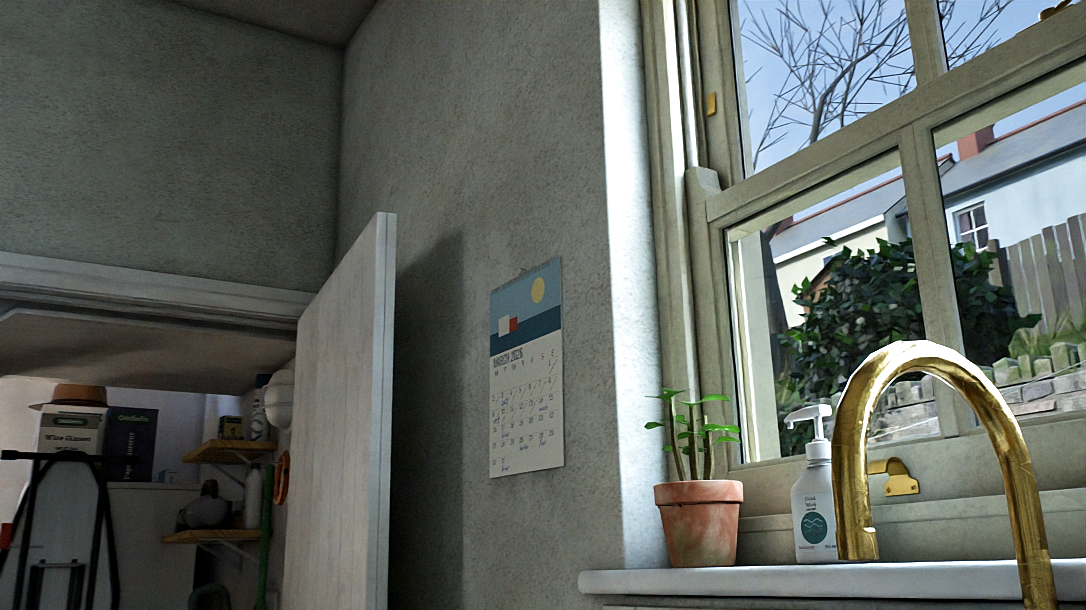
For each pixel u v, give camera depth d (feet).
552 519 4.474
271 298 7.731
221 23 8.189
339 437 5.879
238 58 8.189
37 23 7.357
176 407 12.436
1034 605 2.168
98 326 7.677
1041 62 2.965
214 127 7.909
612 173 4.465
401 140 7.046
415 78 6.946
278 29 8.424
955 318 3.148
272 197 8.024
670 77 4.609
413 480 6.022
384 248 5.493
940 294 3.179
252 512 8.818
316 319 7.035
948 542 2.935
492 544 4.973
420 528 5.828
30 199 7.000
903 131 3.391
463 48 6.199
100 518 9.641
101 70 7.528
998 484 2.891
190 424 12.475
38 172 7.078
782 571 3.051
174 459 12.257
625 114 4.612
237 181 7.894
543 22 5.219
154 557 10.021
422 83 6.801
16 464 11.298
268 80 8.288
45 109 7.223
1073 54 2.896
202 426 12.550
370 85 7.905
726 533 3.537
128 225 7.328
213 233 7.670
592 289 4.419
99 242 7.181
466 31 6.190
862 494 1.913
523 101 5.314
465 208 5.841
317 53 8.621
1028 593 2.183
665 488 3.599
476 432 5.309
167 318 7.654
